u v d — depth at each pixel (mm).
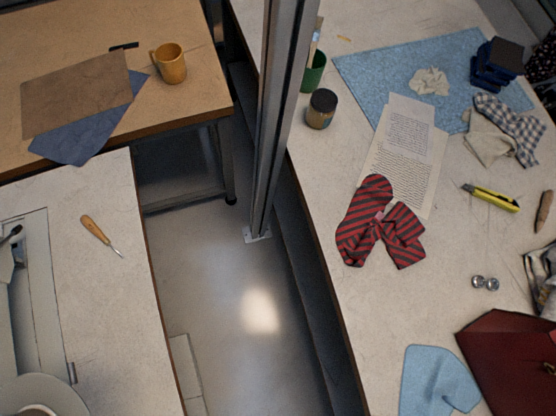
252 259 1492
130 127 805
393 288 701
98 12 922
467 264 713
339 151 785
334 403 1059
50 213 727
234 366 1375
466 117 801
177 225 1532
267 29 417
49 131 806
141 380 636
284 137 670
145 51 872
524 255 718
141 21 906
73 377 623
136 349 652
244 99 1360
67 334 658
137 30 896
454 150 791
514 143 752
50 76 855
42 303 674
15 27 914
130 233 713
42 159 788
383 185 760
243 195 1568
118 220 721
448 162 781
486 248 723
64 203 733
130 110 819
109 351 650
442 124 806
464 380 646
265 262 1488
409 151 783
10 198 738
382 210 745
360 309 691
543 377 493
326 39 883
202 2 1174
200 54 866
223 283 1465
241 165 1608
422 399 631
